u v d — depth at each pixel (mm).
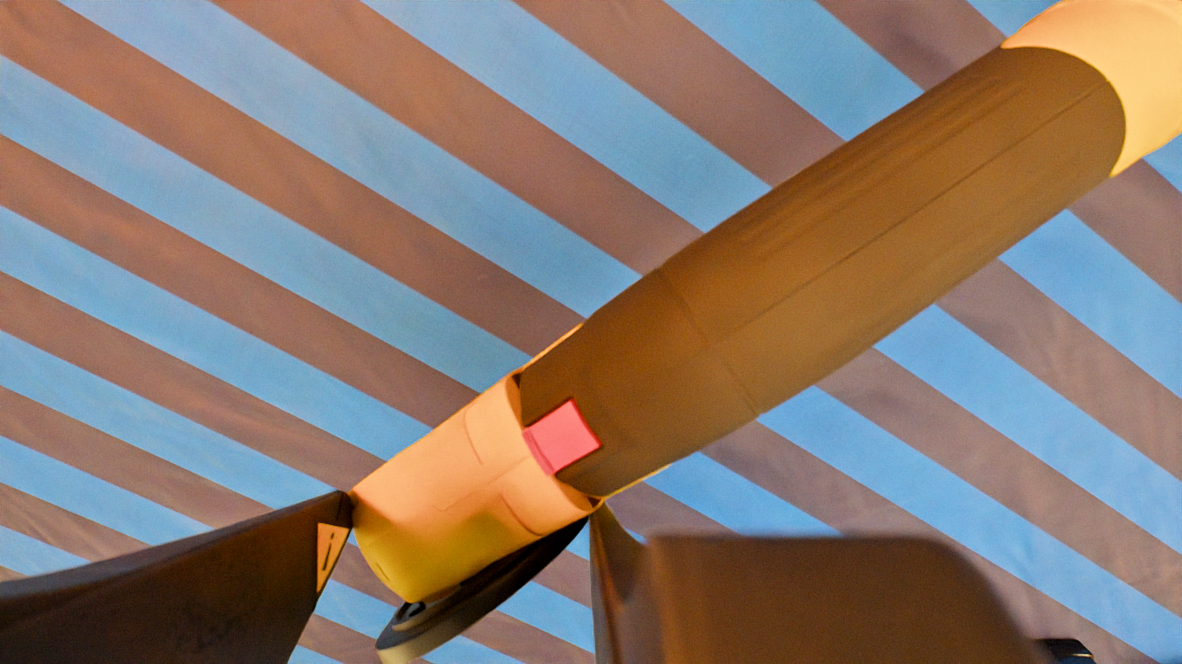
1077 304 248
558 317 251
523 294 247
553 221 234
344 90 215
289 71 212
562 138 221
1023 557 305
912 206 89
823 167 99
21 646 62
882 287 88
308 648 334
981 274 243
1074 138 94
